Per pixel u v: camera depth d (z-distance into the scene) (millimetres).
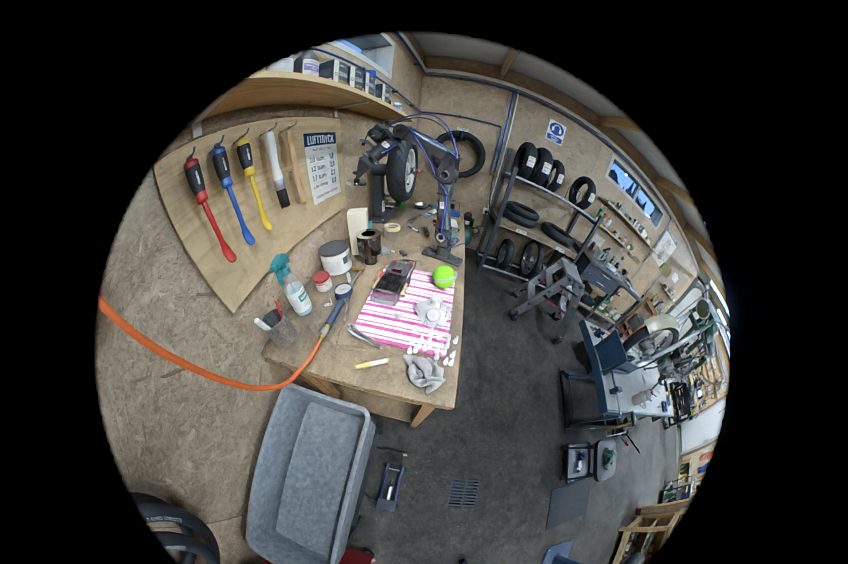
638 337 485
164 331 138
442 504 955
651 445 944
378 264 722
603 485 873
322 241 658
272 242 392
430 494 992
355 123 399
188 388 214
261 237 343
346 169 566
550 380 1475
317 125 252
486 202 1684
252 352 445
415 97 605
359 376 474
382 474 1045
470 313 1798
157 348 80
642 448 969
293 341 509
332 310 552
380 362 487
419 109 801
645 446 970
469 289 1989
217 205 164
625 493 718
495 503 948
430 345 511
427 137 333
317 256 664
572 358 1631
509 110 560
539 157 901
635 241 1006
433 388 438
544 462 1091
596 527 617
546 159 740
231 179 141
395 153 543
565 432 1208
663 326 323
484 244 2205
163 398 134
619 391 601
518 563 623
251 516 305
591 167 683
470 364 1507
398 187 699
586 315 2008
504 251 2047
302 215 463
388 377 480
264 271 404
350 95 164
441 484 1030
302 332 530
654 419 920
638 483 711
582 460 969
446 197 517
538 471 1056
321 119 242
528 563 601
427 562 703
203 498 170
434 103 710
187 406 205
